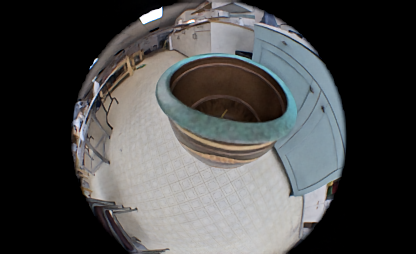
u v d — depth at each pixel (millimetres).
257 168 656
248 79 507
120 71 2759
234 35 526
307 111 252
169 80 286
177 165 677
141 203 522
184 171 660
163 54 2088
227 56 397
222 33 493
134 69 1837
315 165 232
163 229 433
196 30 567
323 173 118
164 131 794
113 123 882
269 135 184
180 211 533
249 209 527
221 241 398
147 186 597
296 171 429
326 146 123
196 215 524
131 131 806
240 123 196
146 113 892
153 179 625
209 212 535
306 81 163
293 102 241
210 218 513
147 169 655
